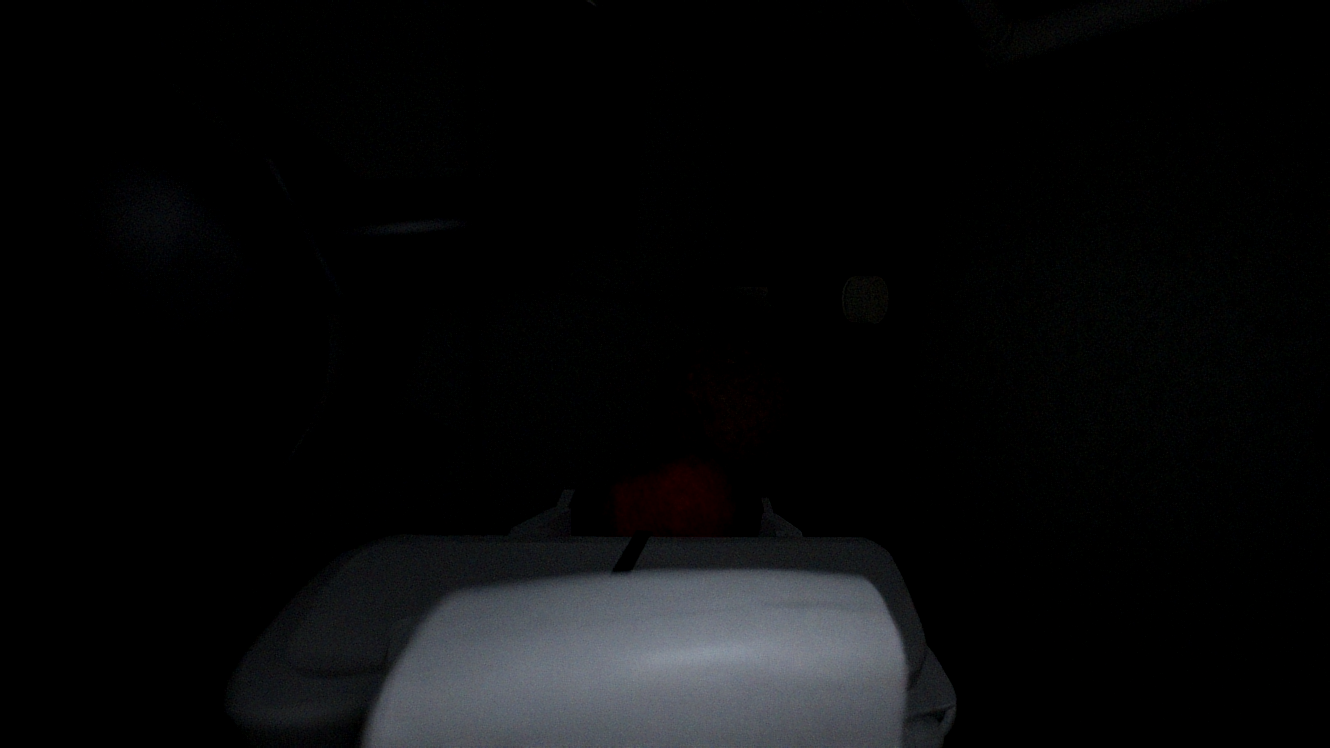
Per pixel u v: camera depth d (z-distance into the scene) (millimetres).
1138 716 277
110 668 189
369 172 223
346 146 215
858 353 415
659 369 376
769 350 467
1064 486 300
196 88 101
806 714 54
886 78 321
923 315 366
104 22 156
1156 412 263
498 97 256
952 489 358
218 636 206
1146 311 263
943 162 345
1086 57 275
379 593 115
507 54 224
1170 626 264
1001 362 324
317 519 236
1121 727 284
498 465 299
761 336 455
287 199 85
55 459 68
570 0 217
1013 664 332
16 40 59
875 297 275
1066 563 302
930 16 271
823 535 462
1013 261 314
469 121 249
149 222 72
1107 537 284
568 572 140
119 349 71
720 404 320
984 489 339
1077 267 287
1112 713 288
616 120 245
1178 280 251
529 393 305
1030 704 325
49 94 62
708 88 353
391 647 106
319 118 206
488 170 260
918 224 364
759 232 423
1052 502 306
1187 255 248
